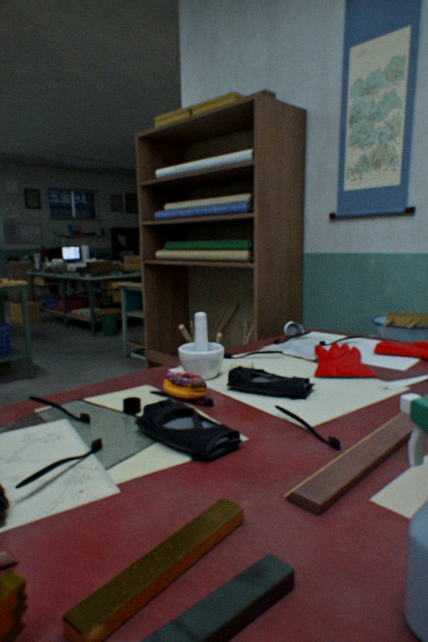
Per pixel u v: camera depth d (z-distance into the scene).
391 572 0.481
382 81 1.939
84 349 4.925
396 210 1.955
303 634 0.408
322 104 2.176
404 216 1.961
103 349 4.909
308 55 2.197
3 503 0.576
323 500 0.585
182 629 0.389
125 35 3.832
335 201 2.193
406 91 1.874
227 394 1.045
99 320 5.741
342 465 0.674
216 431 0.774
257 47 2.410
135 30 3.746
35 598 0.454
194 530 0.520
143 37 3.871
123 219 11.445
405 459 0.725
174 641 0.378
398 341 1.567
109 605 0.416
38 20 3.574
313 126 2.227
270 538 0.537
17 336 5.703
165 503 0.612
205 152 2.763
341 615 0.427
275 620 0.423
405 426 0.812
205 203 2.393
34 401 1.023
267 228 2.118
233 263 2.215
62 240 10.370
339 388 1.076
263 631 0.411
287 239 2.239
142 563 0.469
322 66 2.150
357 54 2.003
